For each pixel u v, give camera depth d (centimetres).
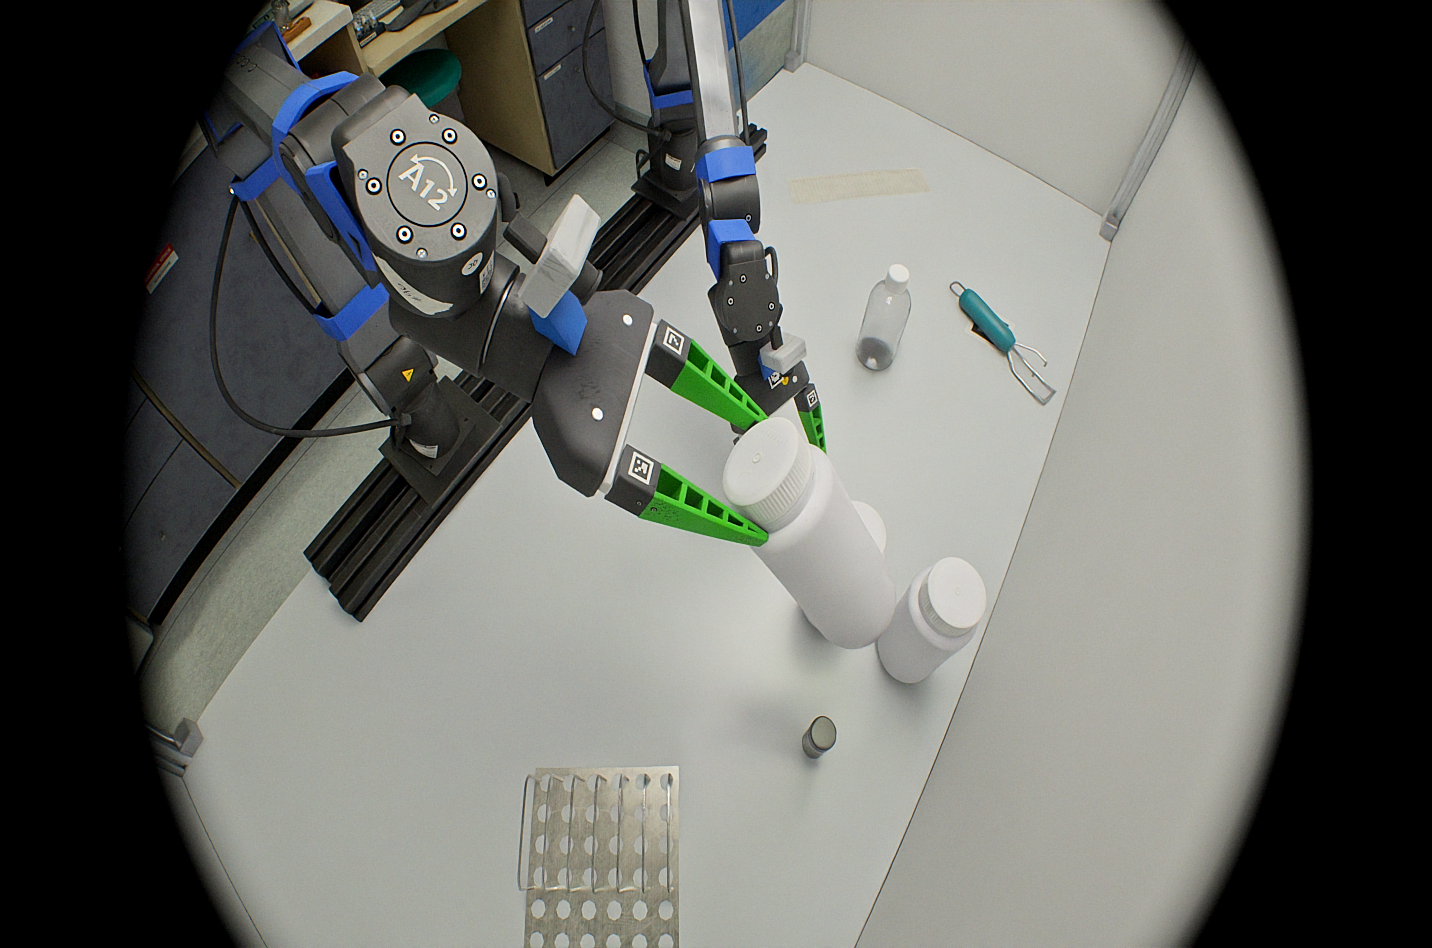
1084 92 86.0
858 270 89.0
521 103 200.5
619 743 59.0
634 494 28.9
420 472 67.8
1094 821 25.4
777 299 51.0
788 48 261.2
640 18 197.7
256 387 145.9
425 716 59.9
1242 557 22.6
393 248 19.6
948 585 48.4
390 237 19.6
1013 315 85.2
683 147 83.9
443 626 64.4
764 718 60.1
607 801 56.5
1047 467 71.1
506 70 193.0
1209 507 27.6
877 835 55.1
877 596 37.9
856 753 58.5
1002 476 72.8
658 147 83.0
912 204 96.3
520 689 61.4
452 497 69.8
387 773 57.2
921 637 50.4
